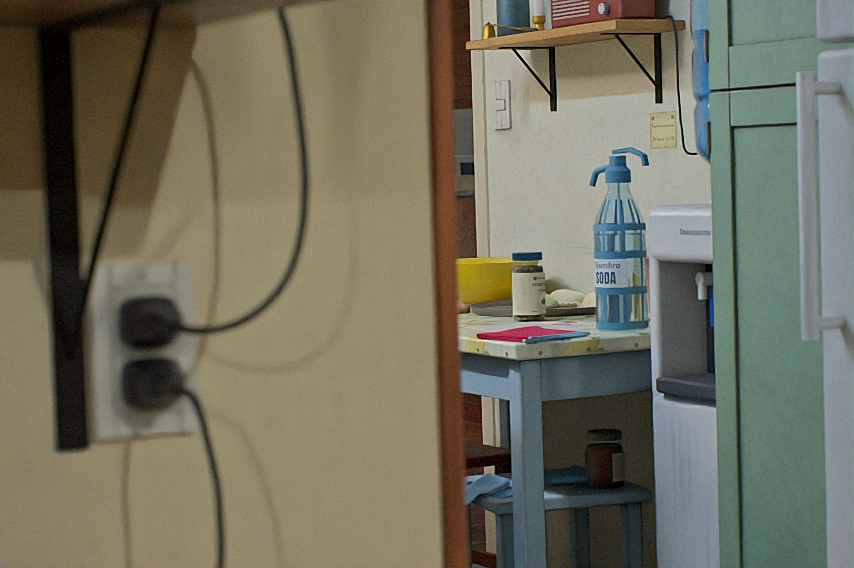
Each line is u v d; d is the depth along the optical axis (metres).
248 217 1.296
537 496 3.384
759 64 2.910
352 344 1.336
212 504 1.292
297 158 1.311
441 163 1.353
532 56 4.432
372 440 1.346
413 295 1.356
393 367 1.351
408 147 1.350
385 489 1.352
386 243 1.345
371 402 1.344
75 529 1.249
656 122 4.001
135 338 1.235
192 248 1.279
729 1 2.975
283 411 1.314
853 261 2.446
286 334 1.312
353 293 1.334
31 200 1.227
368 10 1.331
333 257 1.326
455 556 1.371
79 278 1.239
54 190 1.229
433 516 1.371
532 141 4.454
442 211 1.355
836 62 2.454
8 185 1.220
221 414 1.293
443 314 1.359
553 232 4.394
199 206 1.280
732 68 2.971
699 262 3.281
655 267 3.392
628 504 3.575
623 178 3.486
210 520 1.292
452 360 1.363
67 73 1.229
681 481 3.349
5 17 1.139
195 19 1.199
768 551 2.969
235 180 1.291
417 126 1.352
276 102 1.302
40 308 1.233
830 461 2.510
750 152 2.952
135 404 1.240
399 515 1.358
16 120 1.221
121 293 1.248
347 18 1.324
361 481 1.343
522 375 3.360
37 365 1.233
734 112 2.972
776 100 2.879
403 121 1.347
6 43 1.216
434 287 1.366
